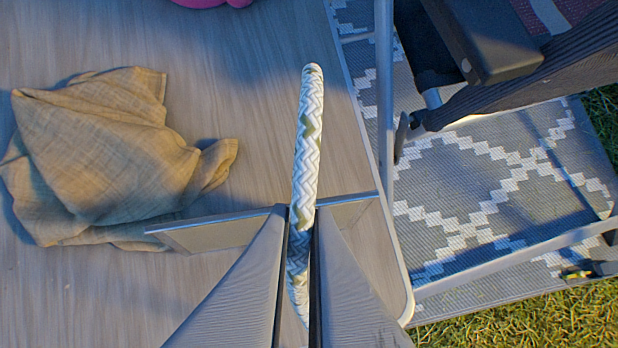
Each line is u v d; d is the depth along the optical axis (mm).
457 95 496
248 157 454
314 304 99
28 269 399
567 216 1008
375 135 1033
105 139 407
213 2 500
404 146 1030
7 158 416
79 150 412
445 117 482
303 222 120
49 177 397
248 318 90
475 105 423
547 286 949
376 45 520
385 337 90
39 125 409
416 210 979
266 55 497
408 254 943
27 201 410
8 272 397
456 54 343
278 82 487
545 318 930
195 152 432
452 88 1096
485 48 301
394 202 981
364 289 102
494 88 383
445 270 939
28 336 381
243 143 459
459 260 949
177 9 507
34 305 390
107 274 404
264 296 96
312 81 128
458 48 338
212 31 502
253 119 469
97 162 416
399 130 586
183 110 465
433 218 977
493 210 996
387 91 543
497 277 945
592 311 936
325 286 101
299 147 119
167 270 410
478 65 302
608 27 262
